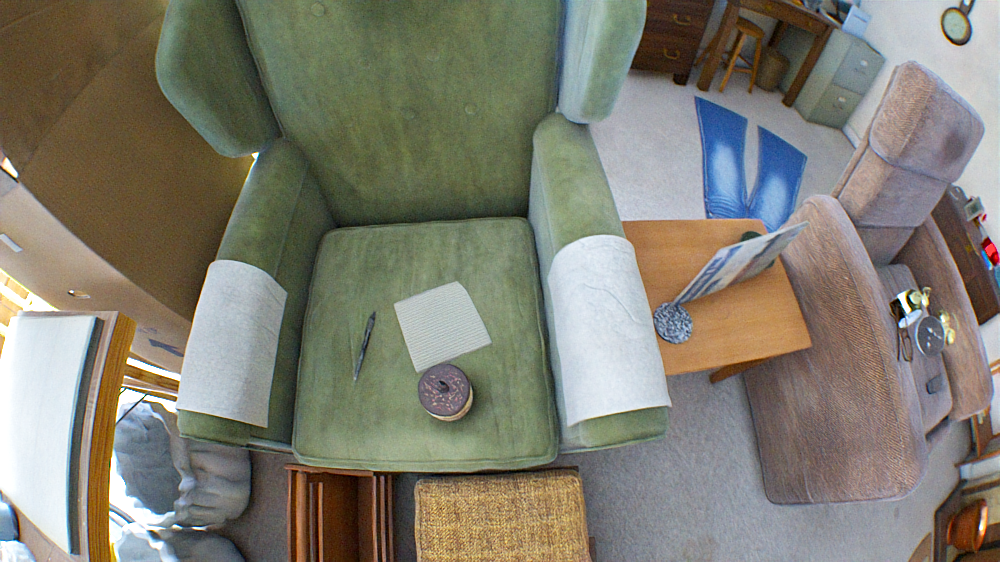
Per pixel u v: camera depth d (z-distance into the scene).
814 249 0.667
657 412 0.420
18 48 0.114
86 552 0.186
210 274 0.519
